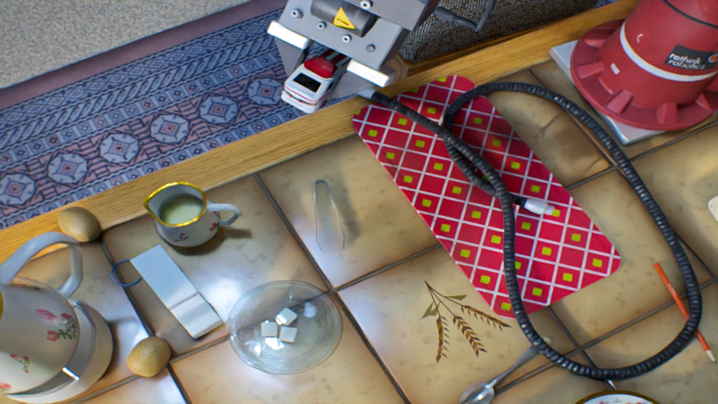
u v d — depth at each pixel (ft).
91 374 2.280
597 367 2.518
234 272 2.611
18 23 5.317
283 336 2.448
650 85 2.790
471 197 2.780
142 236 2.656
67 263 2.593
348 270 2.637
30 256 1.795
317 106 1.771
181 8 5.449
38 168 4.749
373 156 2.858
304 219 2.720
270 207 2.735
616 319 2.600
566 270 2.662
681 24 2.473
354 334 2.530
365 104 2.966
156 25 5.364
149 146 4.865
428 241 2.704
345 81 1.743
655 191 2.850
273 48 5.287
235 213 2.459
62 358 2.016
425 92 2.992
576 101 3.028
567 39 3.176
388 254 2.673
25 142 4.833
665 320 2.607
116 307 2.529
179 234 2.459
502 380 2.480
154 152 4.846
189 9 5.448
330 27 1.623
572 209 2.778
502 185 2.706
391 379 2.473
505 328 2.565
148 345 2.327
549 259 2.679
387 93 2.996
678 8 2.452
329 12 1.553
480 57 3.106
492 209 2.761
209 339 2.495
